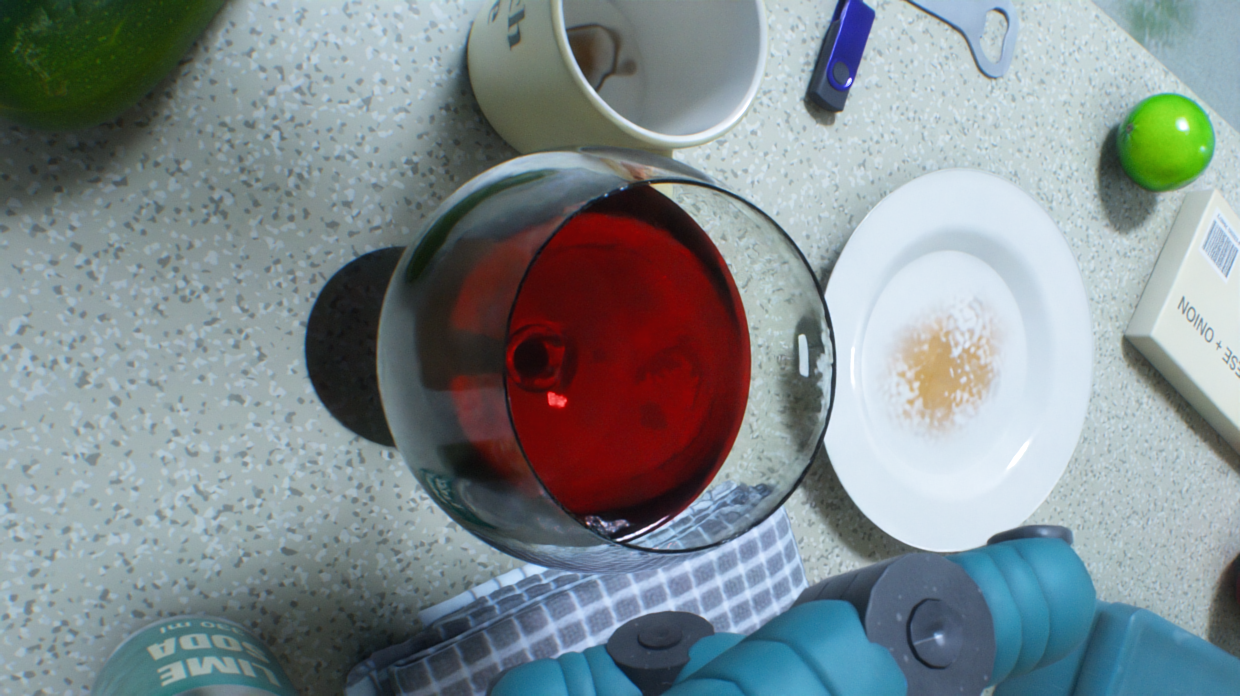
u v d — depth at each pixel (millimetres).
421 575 416
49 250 328
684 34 411
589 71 425
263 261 369
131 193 340
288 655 390
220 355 364
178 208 350
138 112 338
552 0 328
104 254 338
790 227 501
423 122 397
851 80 499
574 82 336
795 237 503
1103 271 639
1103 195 631
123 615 354
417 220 400
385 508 405
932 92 543
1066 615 118
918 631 104
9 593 332
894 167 534
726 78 390
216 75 351
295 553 387
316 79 372
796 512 522
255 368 372
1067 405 607
